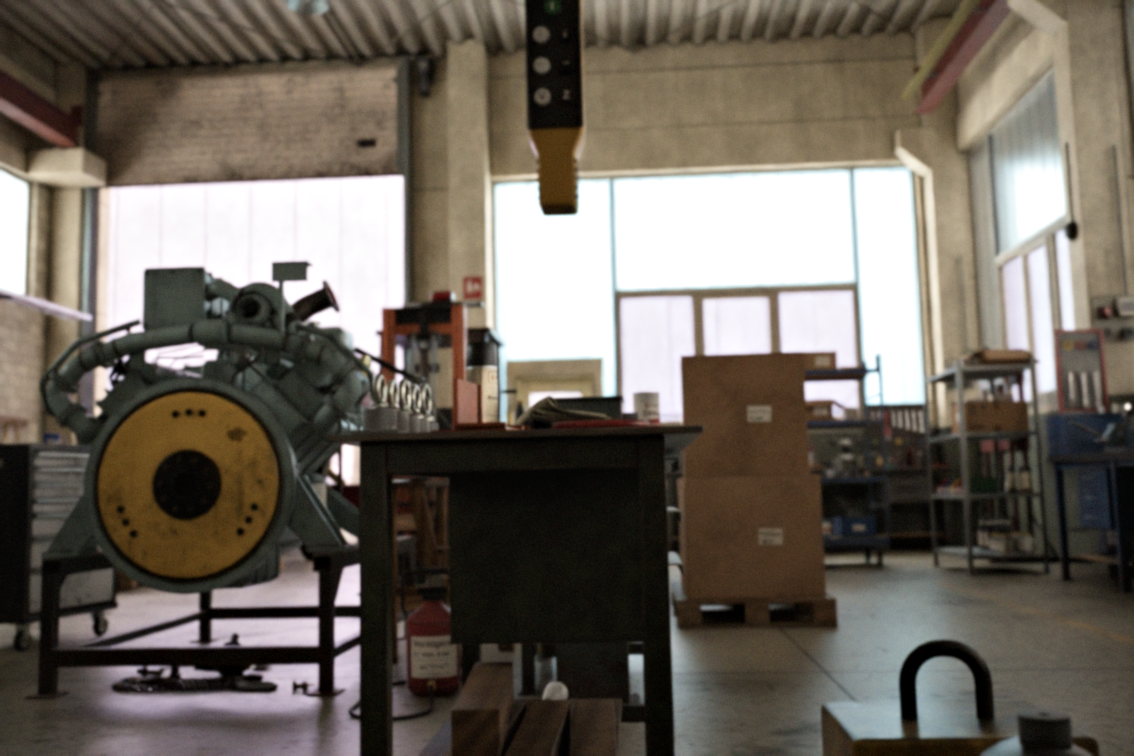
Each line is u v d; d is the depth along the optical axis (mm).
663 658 1693
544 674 4175
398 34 12426
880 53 12549
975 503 11631
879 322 12309
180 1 11384
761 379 5599
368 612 1732
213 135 12760
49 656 3934
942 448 11901
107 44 12523
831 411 9565
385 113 12643
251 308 4132
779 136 12471
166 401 4016
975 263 11912
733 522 5520
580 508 2229
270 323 4123
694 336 12405
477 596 2223
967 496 8342
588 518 2225
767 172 12567
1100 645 4600
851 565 9559
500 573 2225
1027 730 1299
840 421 9458
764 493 5529
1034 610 5906
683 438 1850
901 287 12336
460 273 12241
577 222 12675
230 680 4196
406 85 12657
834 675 4012
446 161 12760
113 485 3999
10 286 12014
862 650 4606
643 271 12558
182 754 2989
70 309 12560
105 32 12063
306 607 5341
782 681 3911
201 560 3946
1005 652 4467
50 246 12661
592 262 12610
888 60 12533
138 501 3980
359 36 12280
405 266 12419
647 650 1696
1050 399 9861
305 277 4062
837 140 12420
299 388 4229
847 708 1821
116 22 11785
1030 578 7876
